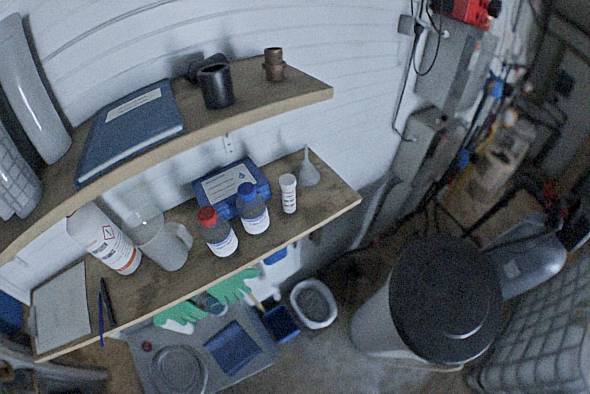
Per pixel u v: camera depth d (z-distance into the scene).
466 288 0.702
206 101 0.243
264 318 1.458
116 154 0.187
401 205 1.946
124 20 0.214
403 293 0.729
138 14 0.222
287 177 0.463
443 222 2.198
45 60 0.154
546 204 0.550
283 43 0.416
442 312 0.656
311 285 1.462
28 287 0.305
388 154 1.067
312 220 0.516
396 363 1.352
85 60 0.211
